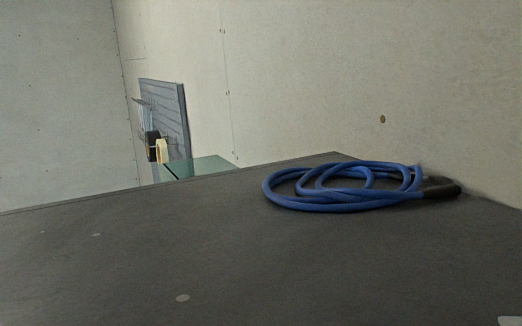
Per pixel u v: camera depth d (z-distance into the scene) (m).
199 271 0.335
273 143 0.894
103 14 3.173
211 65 1.196
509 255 0.316
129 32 2.581
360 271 0.314
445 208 0.411
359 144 0.615
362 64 0.578
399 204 0.431
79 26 3.133
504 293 0.272
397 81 0.521
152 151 1.802
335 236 0.374
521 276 0.289
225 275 0.326
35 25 3.038
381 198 0.436
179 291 0.309
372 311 0.266
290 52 0.760
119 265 0.357
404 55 0.503
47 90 3.135
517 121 0.387
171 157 1.859
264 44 0.854
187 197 0.513
